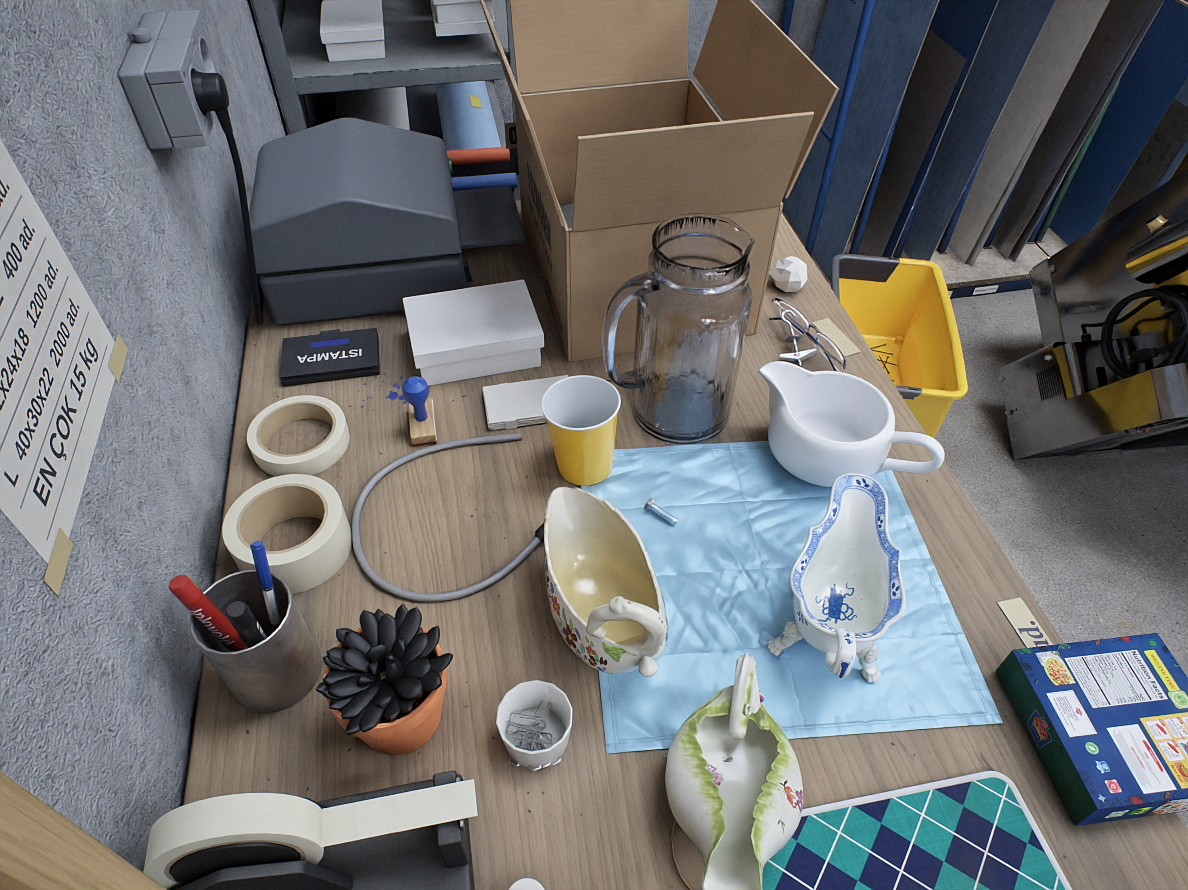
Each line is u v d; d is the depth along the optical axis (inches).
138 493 24.91
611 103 42.30
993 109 82.52
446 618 28.81
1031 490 76.52
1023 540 72.61
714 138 29.95
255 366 37.66
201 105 29.99
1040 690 25.60
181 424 29.37
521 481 33.11
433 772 25.17
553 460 33.89
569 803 24.57
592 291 35.31
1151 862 23.63
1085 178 96.45
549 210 35.85
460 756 25.51
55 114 23.06
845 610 28.05
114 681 21.76
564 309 36.33
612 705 26.64
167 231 30.82
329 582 29.78
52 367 20.83
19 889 4.92
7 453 18.32
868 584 28.17
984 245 99.13
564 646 28.11
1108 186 93.42
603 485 32.94
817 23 94.04
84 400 22.29
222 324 36.17
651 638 23.56
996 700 26.91
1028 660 26.30
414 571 30.13
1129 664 26.24
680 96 42.89
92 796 19.88
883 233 93.00
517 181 60.86
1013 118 88.18
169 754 24.52
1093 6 77.24
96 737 20.44
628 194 31.52
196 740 25.80
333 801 23.43
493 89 88.56
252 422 33.93
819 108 31.94
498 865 23.40
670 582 29.85
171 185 32.04
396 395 36.41
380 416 35.55
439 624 28.65
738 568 30.27
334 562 29.69
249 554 28.31
